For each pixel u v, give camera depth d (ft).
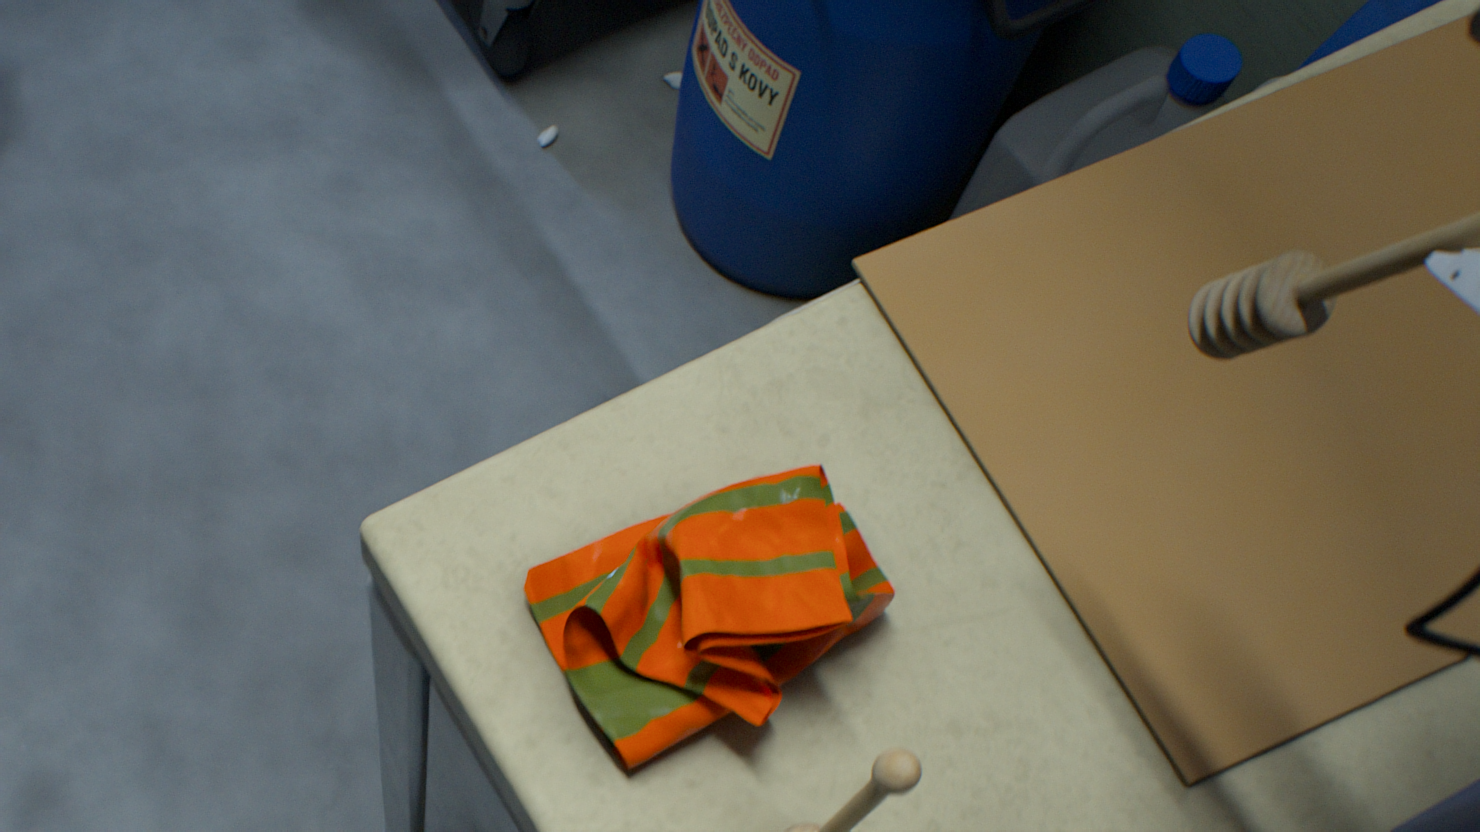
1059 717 1.542
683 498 1.614
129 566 4.643
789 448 1.632
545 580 1.555
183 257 4.974
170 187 5.055
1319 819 1.511
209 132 5.122
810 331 1.676
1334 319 1.671
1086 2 3.646
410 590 1.583
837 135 4.119
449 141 5.115
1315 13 3.820
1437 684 1.554
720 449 1.632
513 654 1.560
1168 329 1.667
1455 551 1.588
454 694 1.569
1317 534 1.594
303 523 4.689
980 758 1.529
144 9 5.274
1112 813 1.512
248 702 4.513
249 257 4.975
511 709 1.542
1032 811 1.512
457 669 1.557
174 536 4.674
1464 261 0.896
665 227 5.017
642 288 4.947
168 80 5.185
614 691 1.503
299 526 4.686
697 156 4.568
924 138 4.132
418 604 1.578
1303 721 1.531
